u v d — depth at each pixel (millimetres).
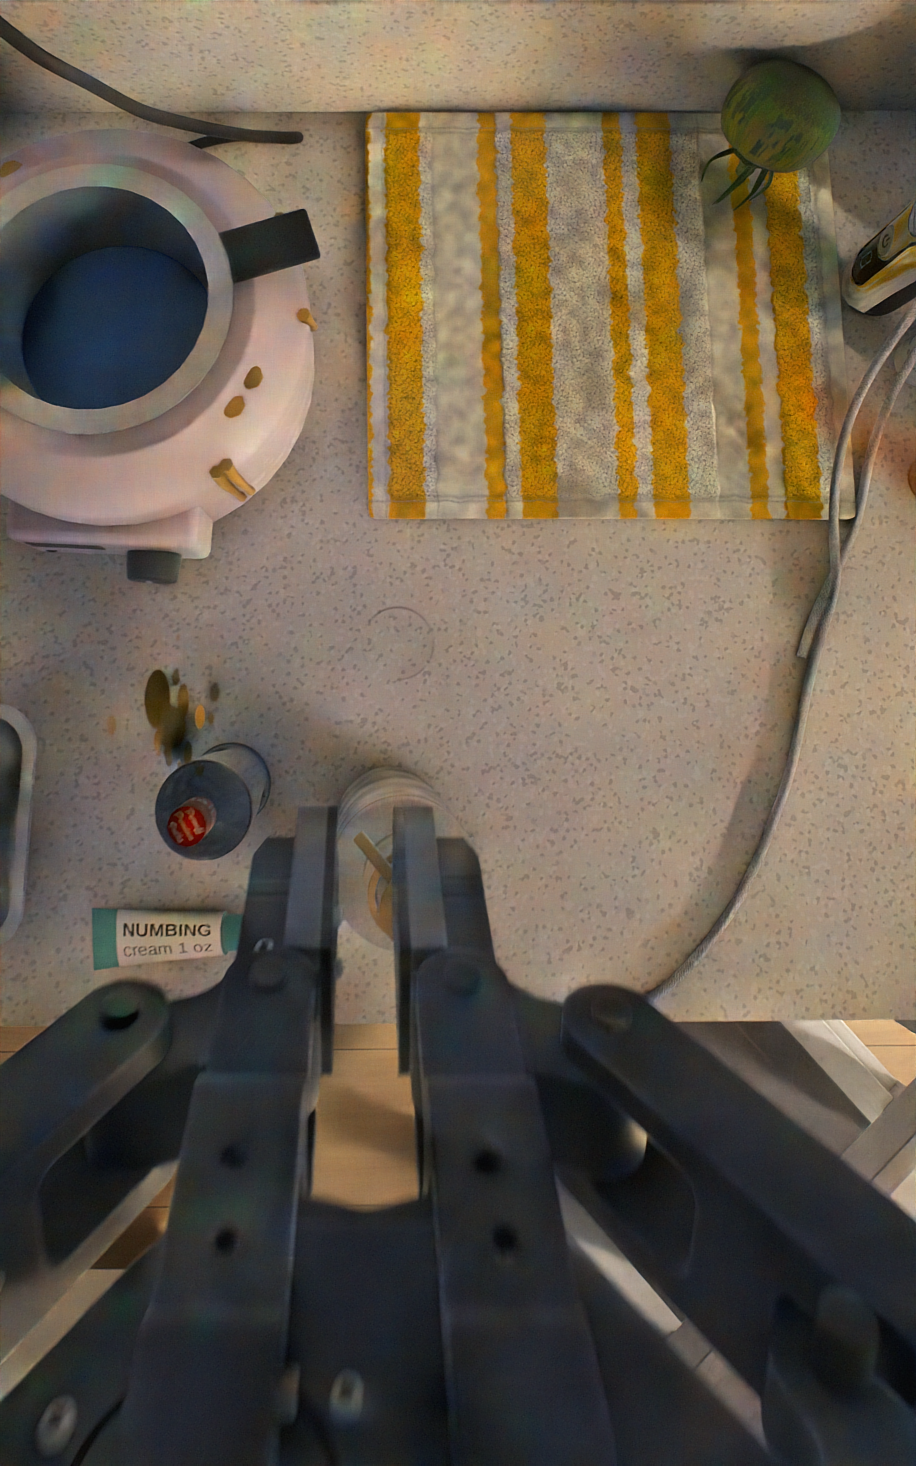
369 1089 1333
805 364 574
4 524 562
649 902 532
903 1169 537
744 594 557
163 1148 133
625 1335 97
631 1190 131
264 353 465
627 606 556
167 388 449
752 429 568
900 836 537
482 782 541
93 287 519
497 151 593
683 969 522
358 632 553
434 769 542
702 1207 115
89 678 549
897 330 488
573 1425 83
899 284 523
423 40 533
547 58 549
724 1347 116
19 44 383
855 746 545
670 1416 91
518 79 568
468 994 136
